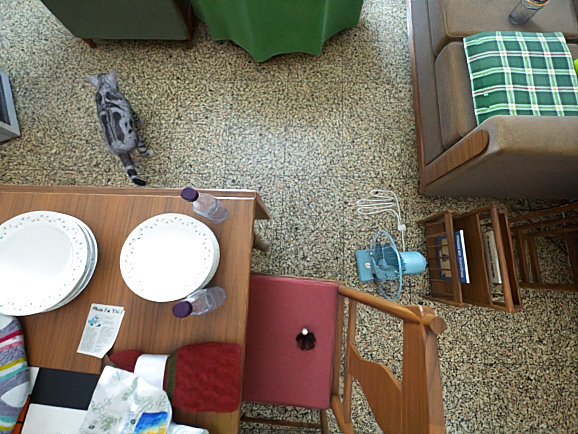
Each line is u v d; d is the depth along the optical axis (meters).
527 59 0.988
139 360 0.504
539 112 0.939
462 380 1.184
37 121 1.515
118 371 0.488
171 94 1.545
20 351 0.517
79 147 1.474
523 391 1.171
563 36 1.020
